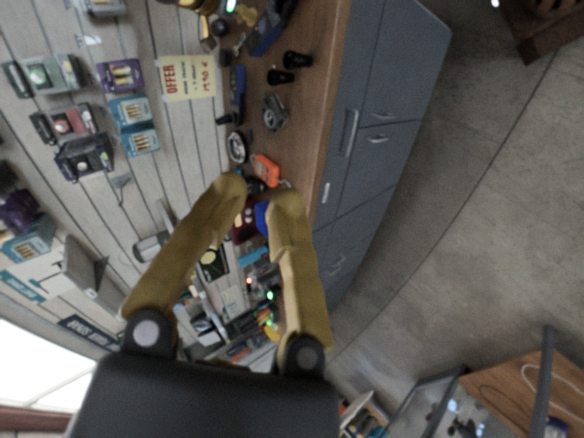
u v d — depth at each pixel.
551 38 0.443
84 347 1.055
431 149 1.041
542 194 0.698
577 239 0.632
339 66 0.416
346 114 0.558
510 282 0.911
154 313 0.071
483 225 0.952
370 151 0.764
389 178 1.056
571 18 0.385
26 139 0.472
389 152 0.881
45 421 1.115
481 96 0.755
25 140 0.472
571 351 0.723
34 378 0.962
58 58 0.342
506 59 0.627
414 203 1.252
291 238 0.115
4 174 0.437
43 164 0.536
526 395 0.836
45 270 0.691
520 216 0.796
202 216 0.107
